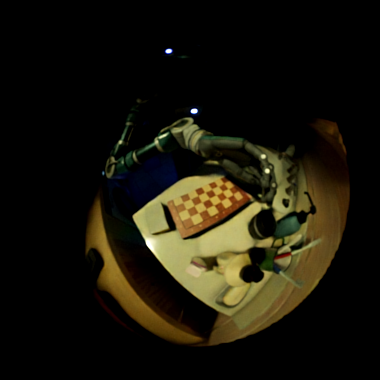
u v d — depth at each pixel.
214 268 0.179
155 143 0.232
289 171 0.350
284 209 0.247
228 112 1.917
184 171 0.914
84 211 0.248
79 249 0.133
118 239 0.287
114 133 1.294
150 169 1.699
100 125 0.954
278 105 0.504
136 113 0.266
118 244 0.261
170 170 1.682
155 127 3.178
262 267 0.138
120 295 0.080
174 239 0.255
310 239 0.076
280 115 0.588
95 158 0.594
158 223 0.258
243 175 0.173
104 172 0.654
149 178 1.611
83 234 0.181
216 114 2.235
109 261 0.146
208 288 0.153
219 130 2.589
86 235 0.181
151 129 3.537
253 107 0.835
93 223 0.217
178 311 0.123
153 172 1.696
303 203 0.193
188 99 0.318
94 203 0.273
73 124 0.321
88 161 0.619
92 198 0.291
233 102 1.526
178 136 0.211
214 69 1.004
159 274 0.322
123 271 0.143
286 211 0.240
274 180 0.097
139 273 0.222
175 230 0.272
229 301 0.094
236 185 0.297
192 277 0.180
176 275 0.186
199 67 1.077
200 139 0.165
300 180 0.283
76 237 0.161
